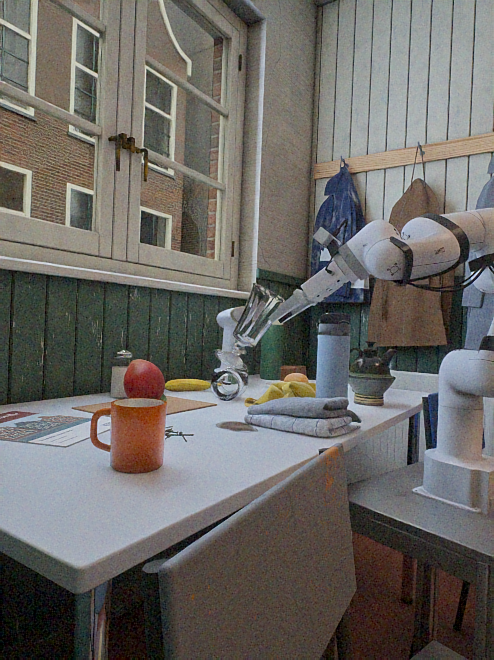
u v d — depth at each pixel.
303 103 2.405
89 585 0.406
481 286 0.892
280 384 1.280
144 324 1.535
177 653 0.290
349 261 0.858
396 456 2.141
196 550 0.319
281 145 2.234
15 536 0.454
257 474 0.670
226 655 0.336
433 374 2.097
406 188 2.218
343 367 1.130
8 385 1.164
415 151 2.179
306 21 2.398
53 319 1.257
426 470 0.891
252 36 2.122
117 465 0.654
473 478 0.813
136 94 1.597
